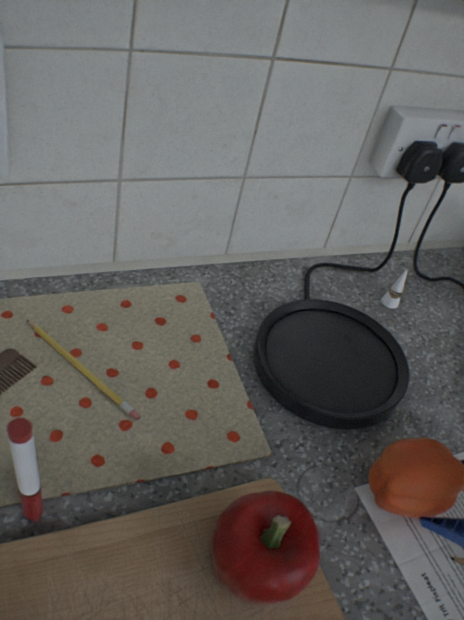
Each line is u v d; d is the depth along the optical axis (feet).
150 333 2.120
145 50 1.754
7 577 1.361
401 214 2.454
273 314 2.235
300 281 2.523
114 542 1.487
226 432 1.871
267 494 1.369
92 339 2.046
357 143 2.304
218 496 1.646
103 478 1.667
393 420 2.052
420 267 2.781
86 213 2.130
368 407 2.009
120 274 2.336
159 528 1.541
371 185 2.501
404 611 1.544
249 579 1.238
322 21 1.867
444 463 1.647
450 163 2.296
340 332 2.258
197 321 2.212
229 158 2.161
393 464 1.664
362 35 1.951
